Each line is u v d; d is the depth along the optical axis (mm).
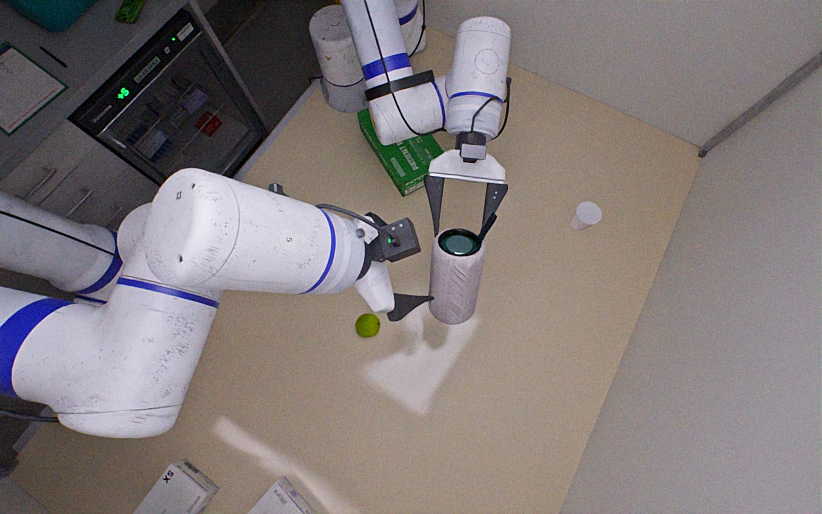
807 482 478
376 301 490
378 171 1296
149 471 1018
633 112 1339
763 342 655
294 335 1127
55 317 372
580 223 1166
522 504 988
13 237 684
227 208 305
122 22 1309
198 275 303
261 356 1109
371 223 418
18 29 1302
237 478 1011
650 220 1233
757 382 624
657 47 1114
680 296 978
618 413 964
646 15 1059
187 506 936
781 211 787
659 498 691
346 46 1128
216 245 298
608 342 1114
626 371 1035
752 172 966
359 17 712
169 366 378
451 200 1260
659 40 1096
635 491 759
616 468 854
